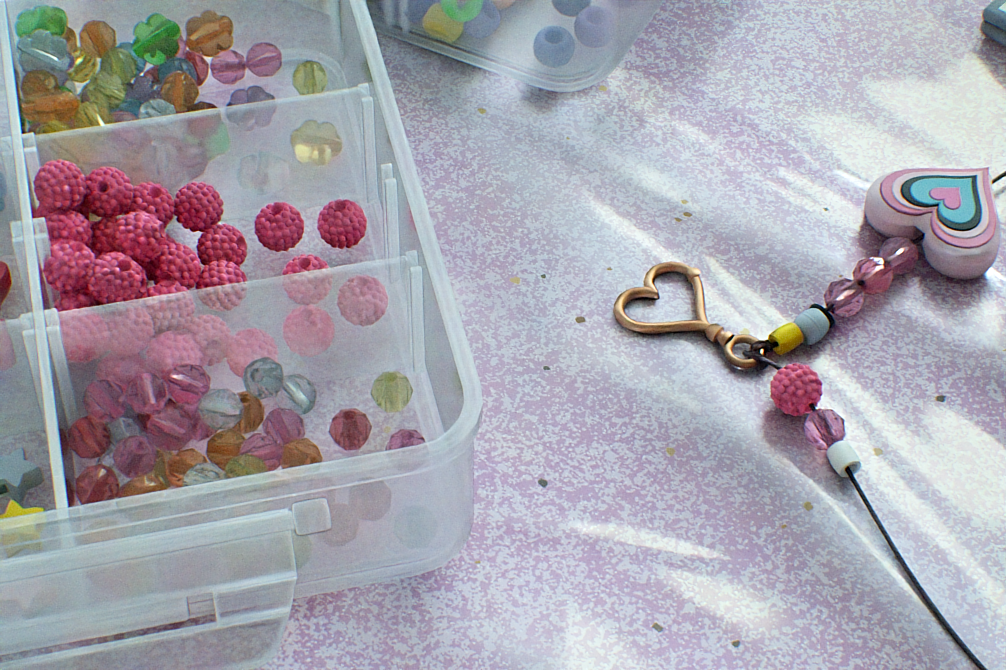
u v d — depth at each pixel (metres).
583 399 0.397
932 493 0.383
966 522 0.379
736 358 0.401
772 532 0.377
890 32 0.468
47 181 0.391
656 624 0.363
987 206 0.421
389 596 0.366
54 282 0.383
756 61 0.461
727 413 0.395
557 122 0.447
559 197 0.432
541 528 0.377
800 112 0.451
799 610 0.366
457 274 0.418
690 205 0.431
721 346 0.405
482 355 0.404
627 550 0.374
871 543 0.375
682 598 0.367
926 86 0.457
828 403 0.397
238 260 0.407
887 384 0.400
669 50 0.463
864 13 0.473
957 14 0.473
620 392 0.398
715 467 0.386
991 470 0.387
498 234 0.425
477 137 0.444
